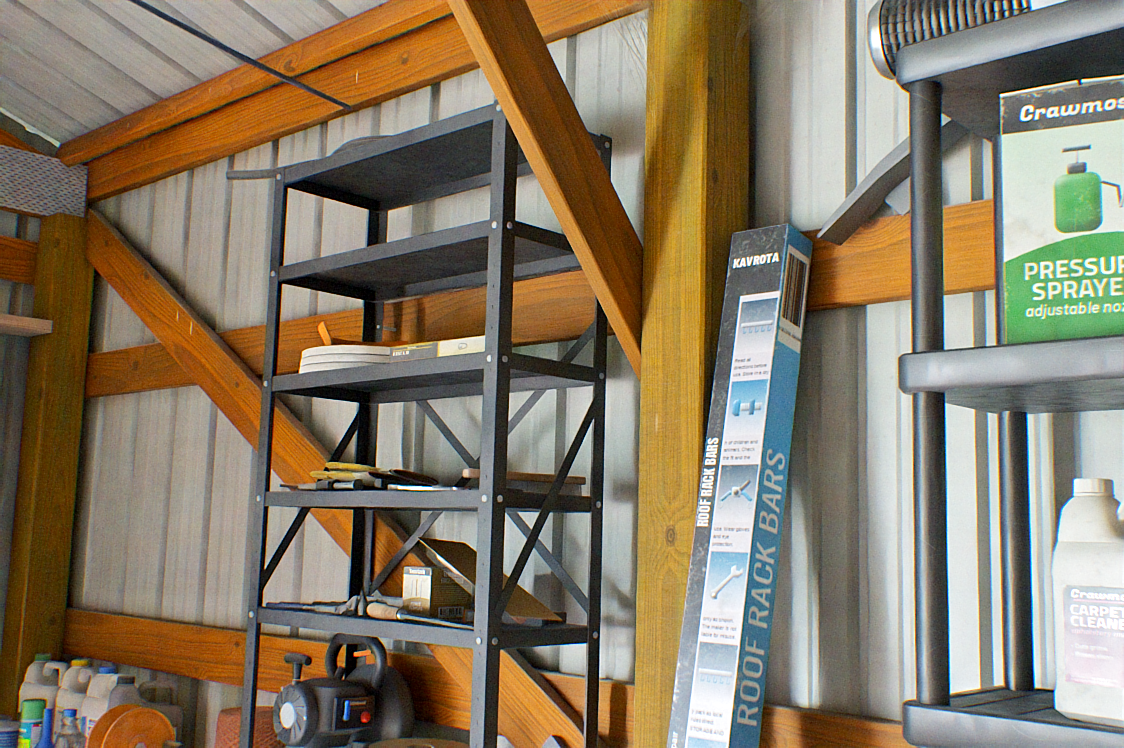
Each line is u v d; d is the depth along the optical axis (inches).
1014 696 64.79
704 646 74.99
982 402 66.05
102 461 153.28
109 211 160.27
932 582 60.81
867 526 80.04
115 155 157.70
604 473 95.76
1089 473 70.50
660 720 80.58
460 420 108.22
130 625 140.61
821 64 86.40
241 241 137.17
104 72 141.76
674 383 83.16
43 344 152.91
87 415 157.64
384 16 114.31
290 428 120.76
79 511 155.94
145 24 130.23
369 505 91.76
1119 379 55.76
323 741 97.96
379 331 112.08
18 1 133.29
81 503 155.99
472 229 87.45
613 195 84.88
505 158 85.91
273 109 132.85
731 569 75.43
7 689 147.98
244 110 137.01
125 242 151.18
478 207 109.90
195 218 144.64
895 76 70.28
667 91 86.77
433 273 104.76
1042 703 62.64
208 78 137.09
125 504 147.97
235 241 137.84
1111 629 55.57
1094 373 56.01
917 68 64.09
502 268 84.89
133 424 149.36
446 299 109.13
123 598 146.57
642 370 85.25
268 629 124.37
